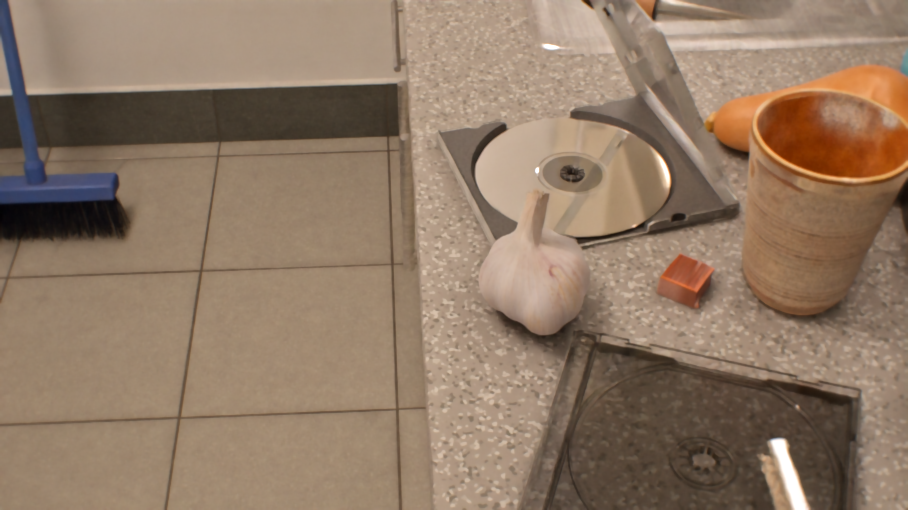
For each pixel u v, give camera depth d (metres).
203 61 2.171
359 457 1.702
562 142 0.723
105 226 2.058
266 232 2.082
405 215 1.177
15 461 1.699
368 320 1.914
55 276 1.999
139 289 1.972
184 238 2.070
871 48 0.812
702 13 1.152
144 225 2.097
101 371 1.831
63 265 2.018
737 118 0.703
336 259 2.027
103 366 1.839
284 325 1.906
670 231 0.666
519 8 0.856
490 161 0.708
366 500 1.645
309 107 2.242
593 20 0.838
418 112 0.756
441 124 0.746
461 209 0.682
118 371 1.831
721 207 0.668
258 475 1.678
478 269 0.643
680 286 0.615
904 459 0.543
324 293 1.963
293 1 2.098
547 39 0.815
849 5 1.196
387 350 1.863
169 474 1.681
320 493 1.654
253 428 1.744
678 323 0.611
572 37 0.820
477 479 0.536
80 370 1.833
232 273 2.001
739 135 0.704
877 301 0.623
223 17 2.113
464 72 0.792
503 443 0.551
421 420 1.754
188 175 2.207
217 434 1.735
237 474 1.680
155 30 2.123
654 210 0.673
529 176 0.697
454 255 0.652
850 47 0.814
